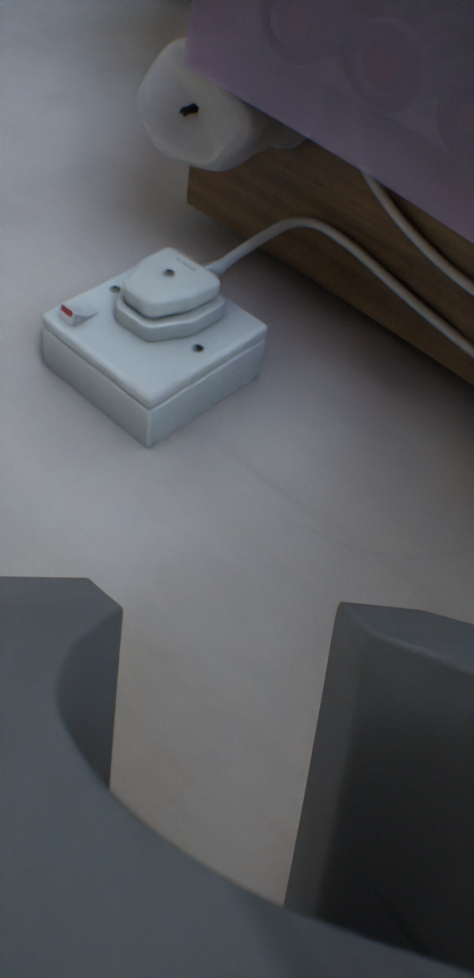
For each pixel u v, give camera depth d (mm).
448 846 71
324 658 366
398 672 80
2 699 52
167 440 436
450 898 70
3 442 423
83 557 385
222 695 350
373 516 419
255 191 498
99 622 75
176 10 838
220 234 558
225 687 352
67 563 382
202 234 556
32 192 572
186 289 417
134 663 355
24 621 72
